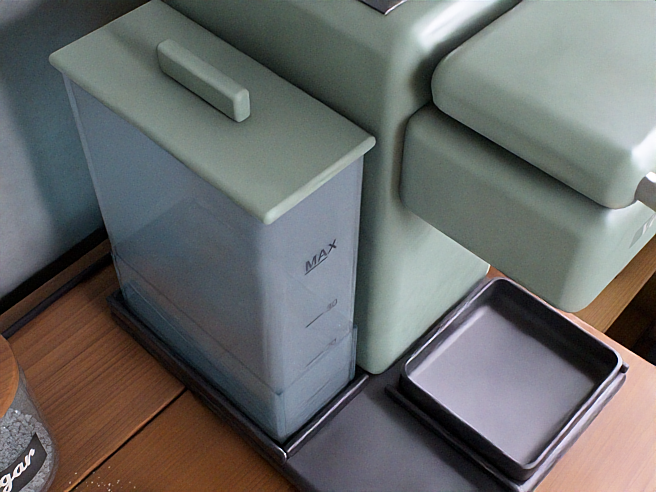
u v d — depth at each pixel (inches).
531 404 22.33
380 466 21.32
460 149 15.16
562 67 14.27
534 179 14.54
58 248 27.00
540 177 14.54
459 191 15.62
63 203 26.10
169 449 22.50
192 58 16.50
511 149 14.23
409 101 15.49
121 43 17.86
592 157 13.18
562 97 13.78
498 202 15.03
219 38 18.02
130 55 17.61
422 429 21.97
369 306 20.45
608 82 14.03
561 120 13.49
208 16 18.17
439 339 23.12
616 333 61.84
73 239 27.32
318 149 15.89
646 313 62.91
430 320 22.89
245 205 15.08
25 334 24.76
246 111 16.21
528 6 15.39
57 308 25.35
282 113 16.52
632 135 13.23
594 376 22.89
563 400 22.42
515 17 15.16
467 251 22.05
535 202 14.46
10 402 18.80
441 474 21.19
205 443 22.62
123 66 17.38
